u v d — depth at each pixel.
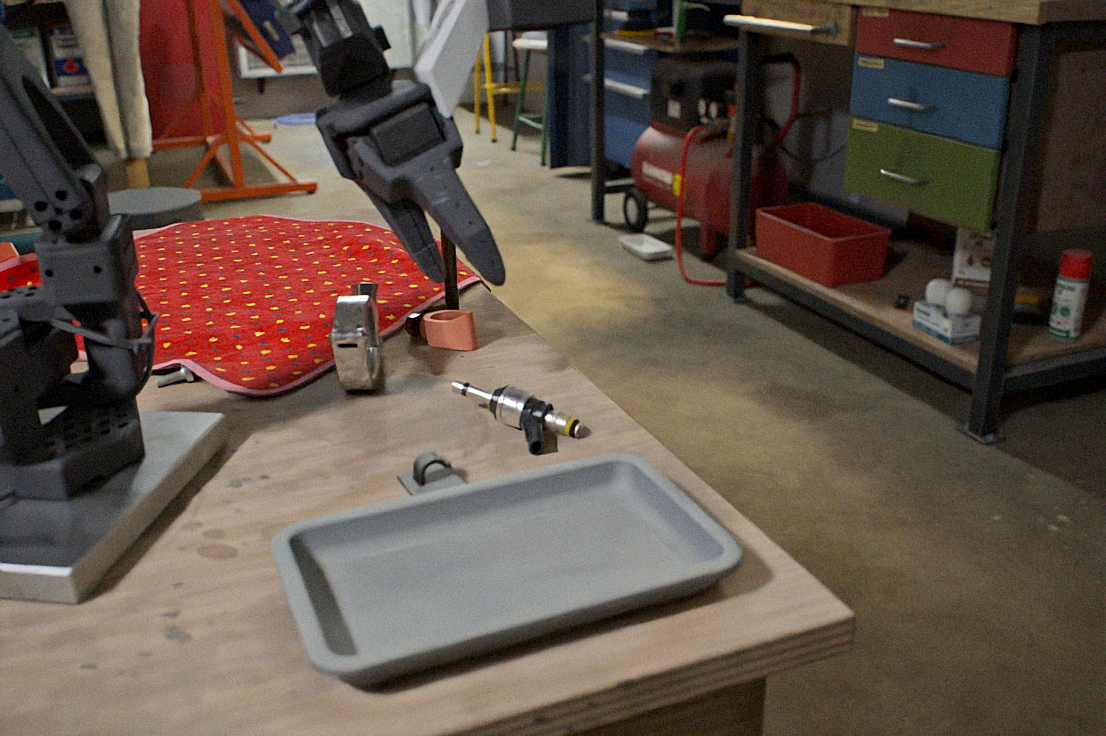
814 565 1.870
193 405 0.599
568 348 2.837
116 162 5.174
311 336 0.687
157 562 0.452
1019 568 1.852
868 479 2.151
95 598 0.428
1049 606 1.748
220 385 0.613
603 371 2.687
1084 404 2.459
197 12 5.362
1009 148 2.089
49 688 0.377
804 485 2.132
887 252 2.984
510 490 0.474
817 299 2.765
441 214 0.476
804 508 2.049
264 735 0.354
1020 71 2.030
